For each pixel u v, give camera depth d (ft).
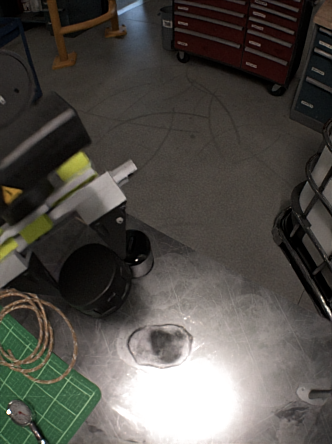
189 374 1.554
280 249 5.158
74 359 1.559
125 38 8.912
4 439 1.252
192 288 1.809
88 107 7.018
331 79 5.247
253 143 6.390
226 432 1.367
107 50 8.499
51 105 0.463
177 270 1.866
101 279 0.930
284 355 1.591
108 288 0.910
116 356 1.602
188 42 7.104
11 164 0.424
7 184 0.441
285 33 5.489
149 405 1.460
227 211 5.538
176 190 5.763
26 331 1.637
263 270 4.971
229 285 1.817
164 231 5.337
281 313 1.721
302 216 4.215
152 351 1.618
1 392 1.410
